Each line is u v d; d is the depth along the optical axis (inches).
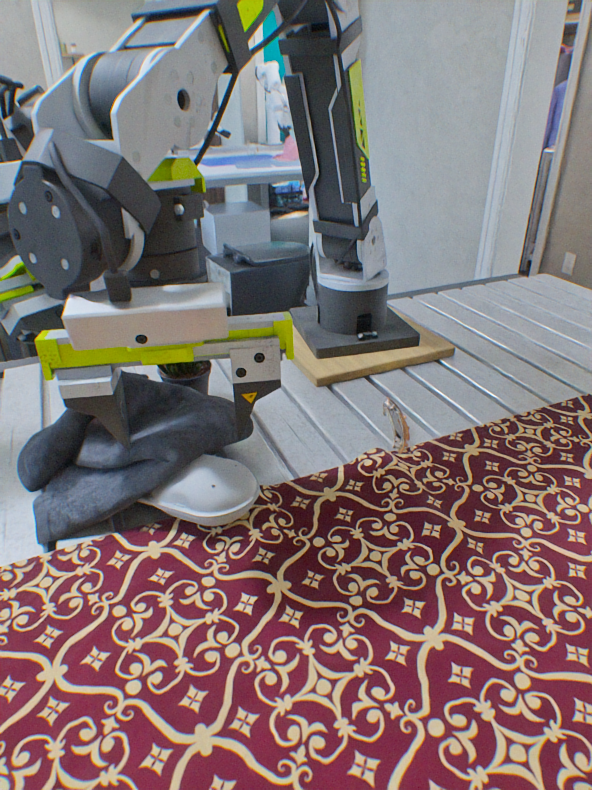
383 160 89.87
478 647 13.02
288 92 20.17
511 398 23.49
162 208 12.89
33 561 15.58
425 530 16.21
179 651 13.03
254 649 13.06
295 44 18.59
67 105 12.40
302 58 19.11
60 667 12.65
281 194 236.65
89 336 11.61
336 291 25.97
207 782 10.48
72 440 17.68
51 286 11.95
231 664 12.72
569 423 21.64
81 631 13.53
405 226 88.33
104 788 10.37
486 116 66.97
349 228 23.57
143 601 14.34
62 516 16.35
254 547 15.55
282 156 136.98
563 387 24.29
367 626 13.60
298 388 24.50
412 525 16.50
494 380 24.94
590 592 14.36
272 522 16.58
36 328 16.32
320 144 21.44
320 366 25.19
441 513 16.95
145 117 11.35
